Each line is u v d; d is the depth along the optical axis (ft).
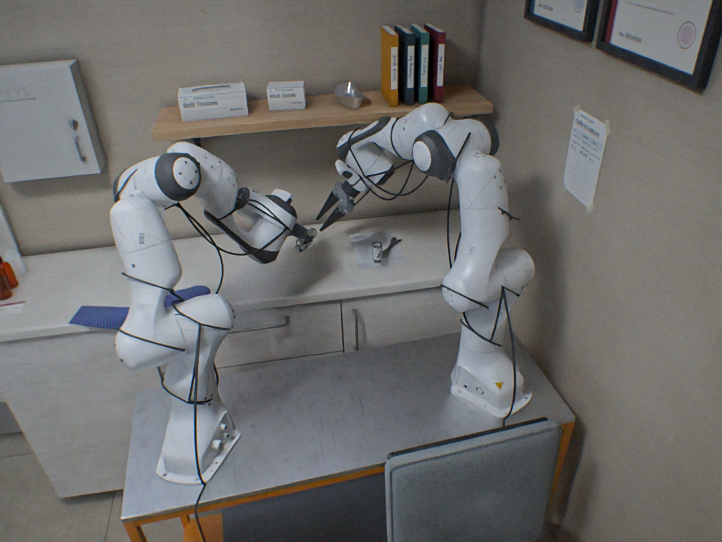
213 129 5.353
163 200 3.837
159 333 3.735
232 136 6.264
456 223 6.939
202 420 4.215
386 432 4.540
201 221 6.755
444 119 4.312
